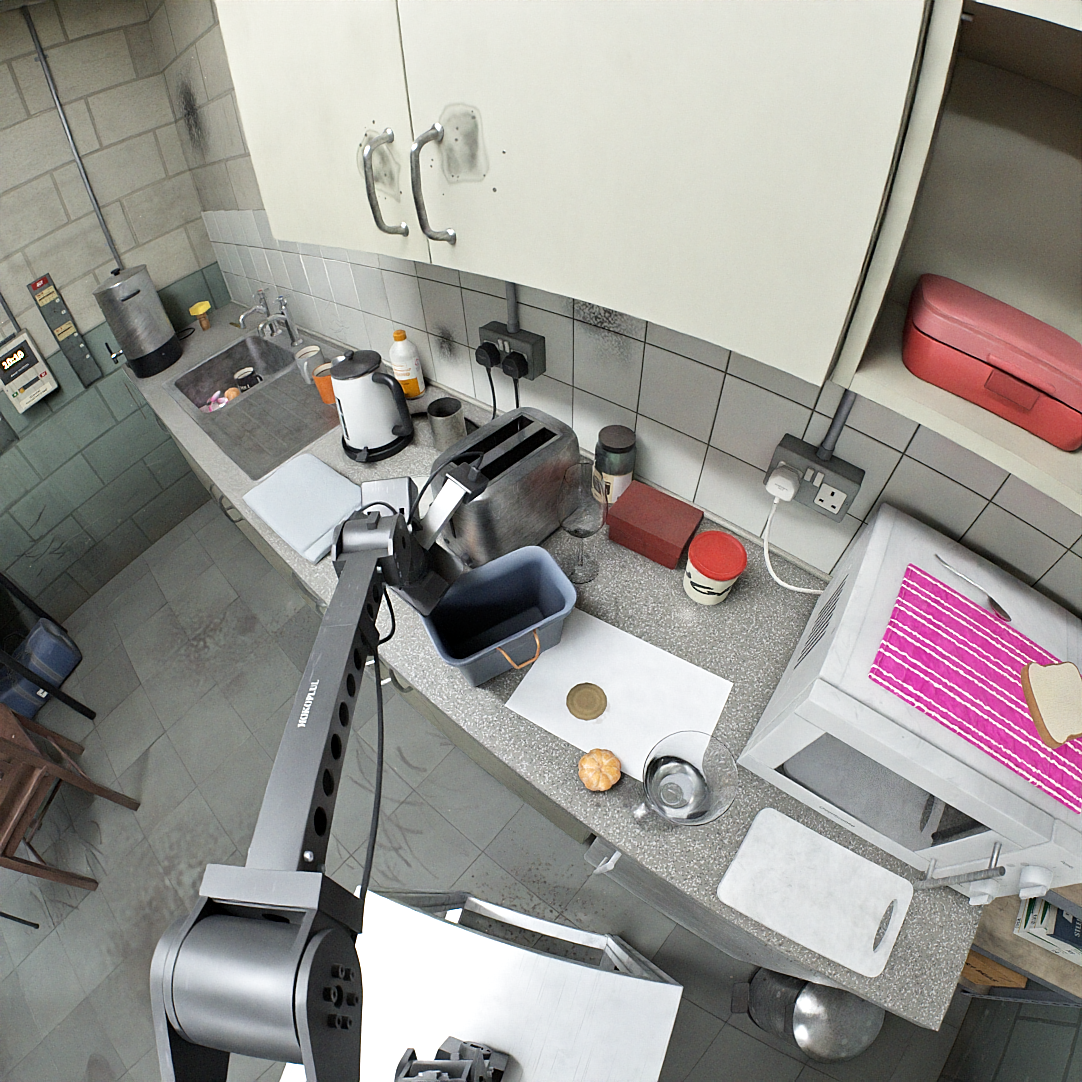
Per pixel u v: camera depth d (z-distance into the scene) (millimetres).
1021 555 552
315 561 906
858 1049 634
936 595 508
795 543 859
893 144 220
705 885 545
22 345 1176
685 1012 985
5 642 1443
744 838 581
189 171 1448
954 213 375
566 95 332
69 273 1275
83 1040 731
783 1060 847
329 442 1160
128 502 1954
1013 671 431
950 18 148
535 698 734
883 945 446
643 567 891
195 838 1280
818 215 288
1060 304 345
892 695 437
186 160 1405
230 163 1231
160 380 1490
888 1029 843
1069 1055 434
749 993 977
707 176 319
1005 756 370
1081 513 276
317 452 1137
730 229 339
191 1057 120
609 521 890
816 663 510
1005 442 310
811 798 569
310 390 1337
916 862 493
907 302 480
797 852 552
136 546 2080
